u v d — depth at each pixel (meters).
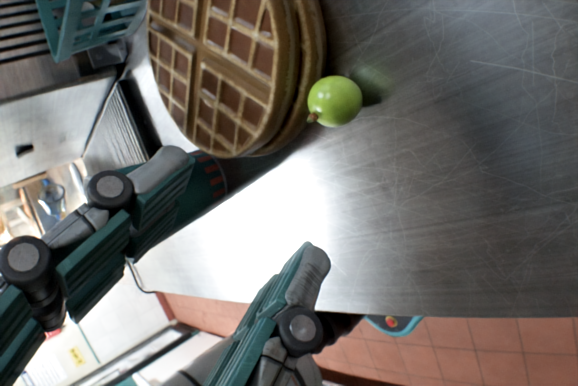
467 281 0.205
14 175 0.615
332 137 0.244
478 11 0.147
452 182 0.192
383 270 0.253
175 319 4.047
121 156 0.527
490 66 0.154
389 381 1.697
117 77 0.480
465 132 0.176
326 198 0.270
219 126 0.271
